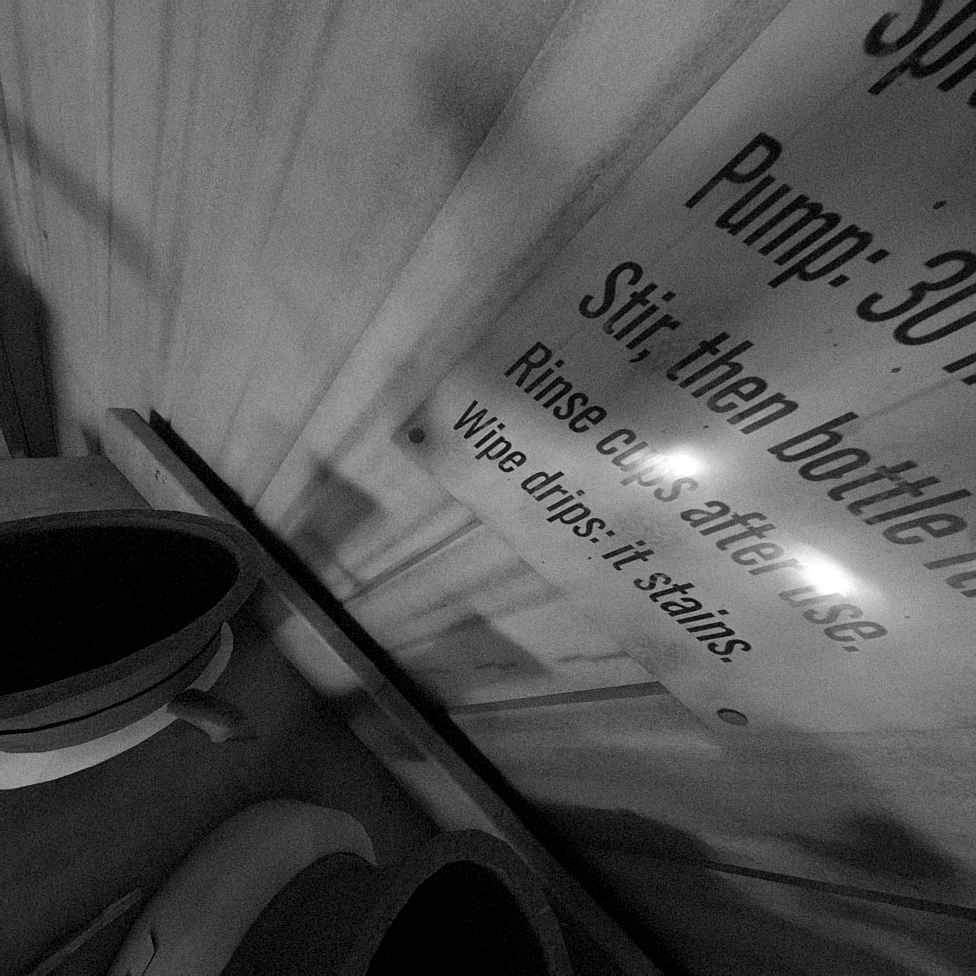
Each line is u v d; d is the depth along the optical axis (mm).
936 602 65
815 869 101
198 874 100
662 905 142
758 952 125
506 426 96
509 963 59
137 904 106
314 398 137
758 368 66
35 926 95
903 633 69
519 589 118
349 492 145
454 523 122
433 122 80
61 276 205
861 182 52
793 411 65
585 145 68
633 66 61
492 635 133
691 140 59
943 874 84
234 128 107
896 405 59
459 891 68
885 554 66
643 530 87
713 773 106
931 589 65
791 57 51
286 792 147
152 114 122
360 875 83
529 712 139
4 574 61
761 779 99
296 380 136
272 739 158
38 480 181
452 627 144
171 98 115
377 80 83
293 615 163
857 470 64
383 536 145
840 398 62
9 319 281
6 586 63
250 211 116
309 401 138
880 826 87
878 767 83
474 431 101
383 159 89
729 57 56
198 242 134
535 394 88
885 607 69
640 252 68
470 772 154
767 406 67
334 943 54
